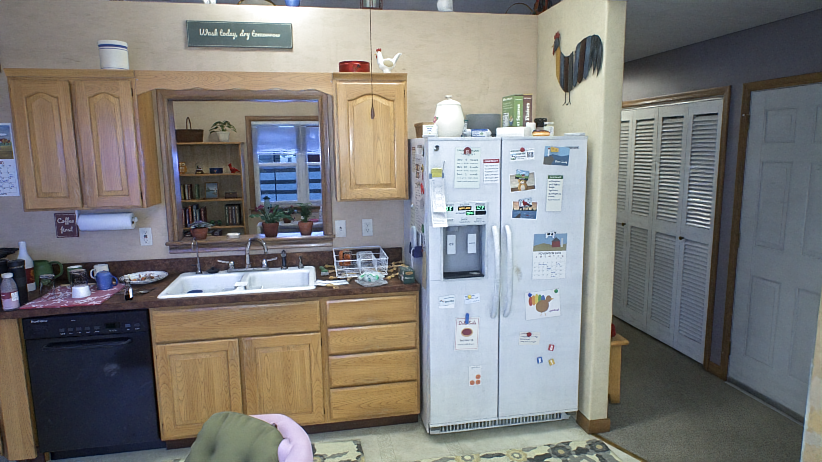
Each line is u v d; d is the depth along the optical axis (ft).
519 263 9.610
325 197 11.326
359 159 10.319
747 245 11.580
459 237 9.650
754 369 11.533
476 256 9.767
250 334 9.474
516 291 9.682
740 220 11.738
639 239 15.594
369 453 9.610
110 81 9.310
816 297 10.051
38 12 9.868
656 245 14.790
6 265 8.762
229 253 11.167
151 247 10.860
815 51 9.843
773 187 10.871
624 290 16.363
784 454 9.404
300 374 9.747
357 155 10.300
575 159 9.509
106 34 10.131
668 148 14.132
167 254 10.938
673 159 13.983
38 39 9.933
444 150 9.039
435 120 9.979
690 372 12.822
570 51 10.267
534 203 9.488
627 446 9.720
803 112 10.135
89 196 9.519
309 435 10.240
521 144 9.278
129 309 9.176
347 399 9.987
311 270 10.931
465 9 16.419
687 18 10.339
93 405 9.153
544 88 11.470
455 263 9.711
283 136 21.154
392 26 11.092
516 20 11.560
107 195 9.600
